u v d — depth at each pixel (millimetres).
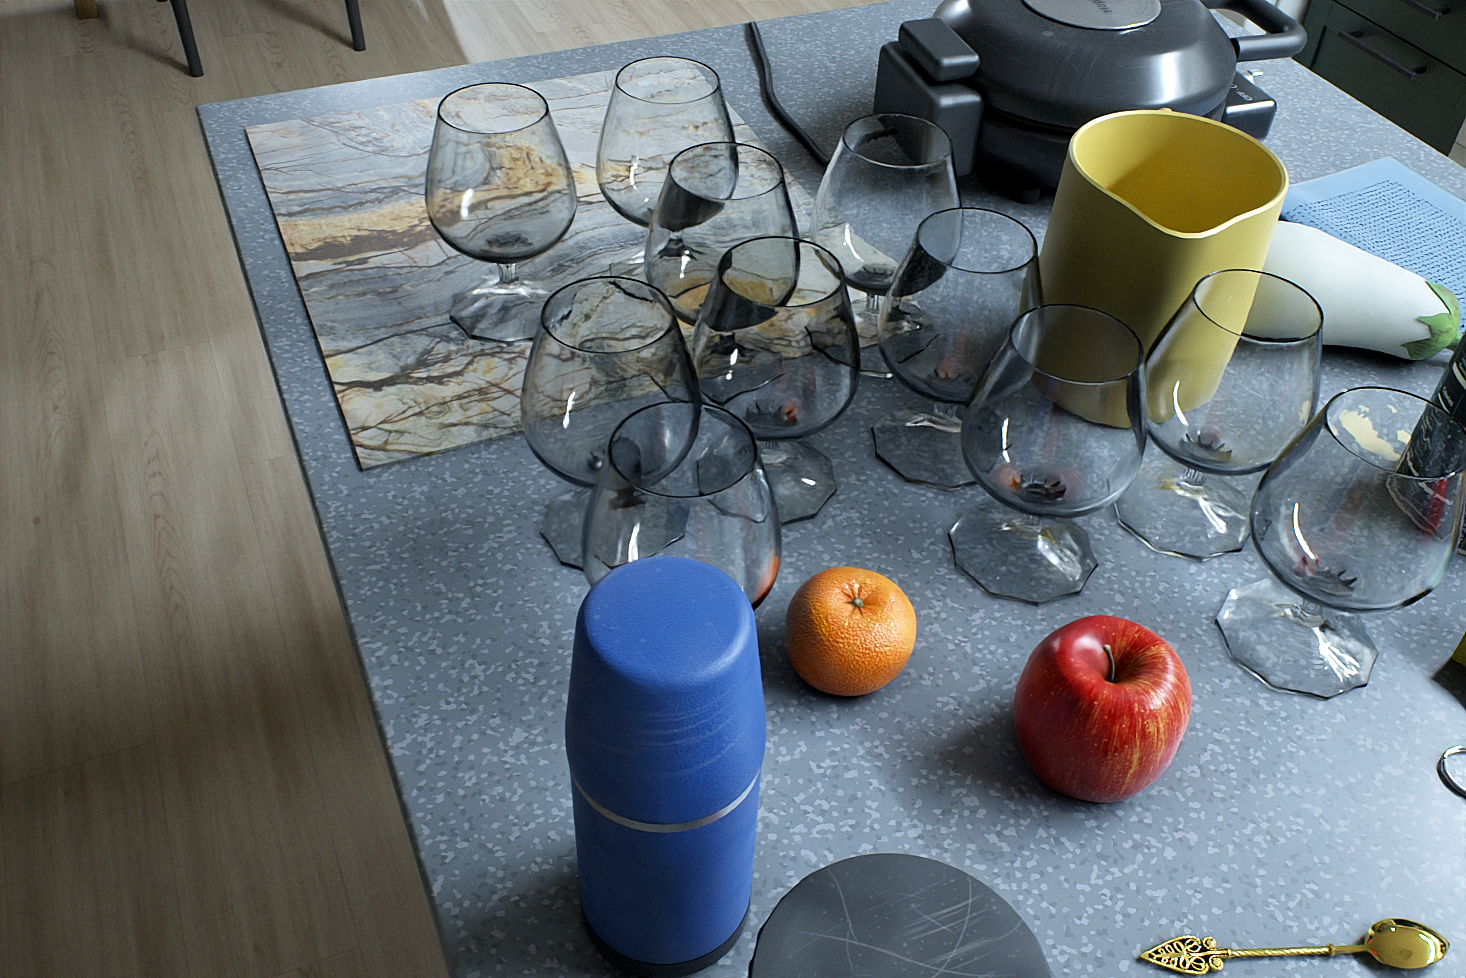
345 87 1070
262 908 1544
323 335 828
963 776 610
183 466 2081
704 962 528
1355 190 993
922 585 696
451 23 3270
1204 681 657
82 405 2177
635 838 462
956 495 748
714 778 445
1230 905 568
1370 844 593
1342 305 818
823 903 421
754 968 404
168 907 1540
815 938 412
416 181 965
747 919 554
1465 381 689
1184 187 796
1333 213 969
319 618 1866
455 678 640
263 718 1739
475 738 615
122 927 1520
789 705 636
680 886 483
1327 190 990
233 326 2347
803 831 586
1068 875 575
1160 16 948
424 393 791
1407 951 545
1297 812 603
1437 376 847
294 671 1797
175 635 1834
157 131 2831
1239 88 1020
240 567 1931
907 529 726
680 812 449
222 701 1756
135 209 2608
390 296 860
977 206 975
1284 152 1053
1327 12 2587
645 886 483
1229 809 603
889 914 419
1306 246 817
